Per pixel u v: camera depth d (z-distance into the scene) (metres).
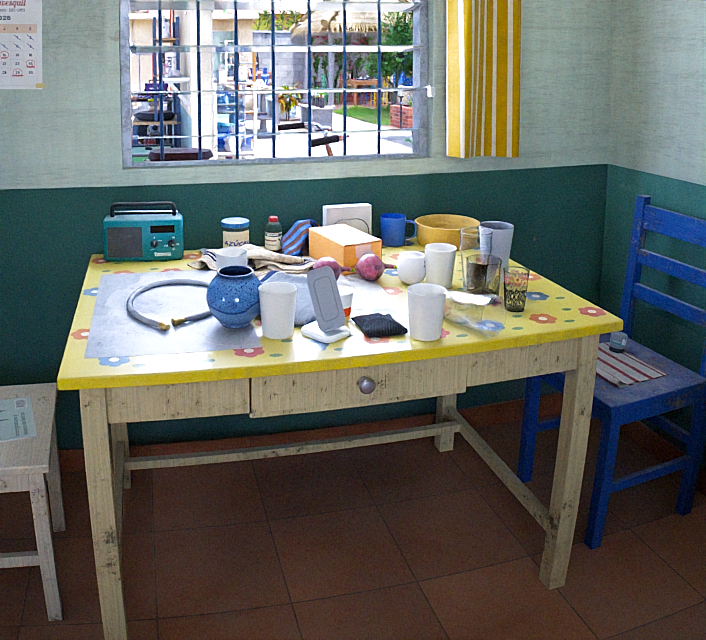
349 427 2.135
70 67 1.910
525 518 1.711
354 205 1.998
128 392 1.211
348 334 1.331
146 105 11.531
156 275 1.734
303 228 1.939
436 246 1.659
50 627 1.333
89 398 1.188
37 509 1.331
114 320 1.420
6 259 1.912
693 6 1.832
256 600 1.451
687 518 1.607
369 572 1.540
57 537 1.664
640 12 2.066
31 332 1.939
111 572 1.219
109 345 1.289
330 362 1.229
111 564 1.217
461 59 2.041
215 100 4.912
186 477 1.974
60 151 1.921
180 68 6.513
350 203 2.088
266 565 1.578
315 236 1.859
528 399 1.871
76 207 1.939
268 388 1.253
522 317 1.398
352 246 1.721
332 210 1.969
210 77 4.886
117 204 1.876
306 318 1.381
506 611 1.365
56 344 1.954
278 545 1.657
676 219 1.777
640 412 1.548
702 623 1.215
